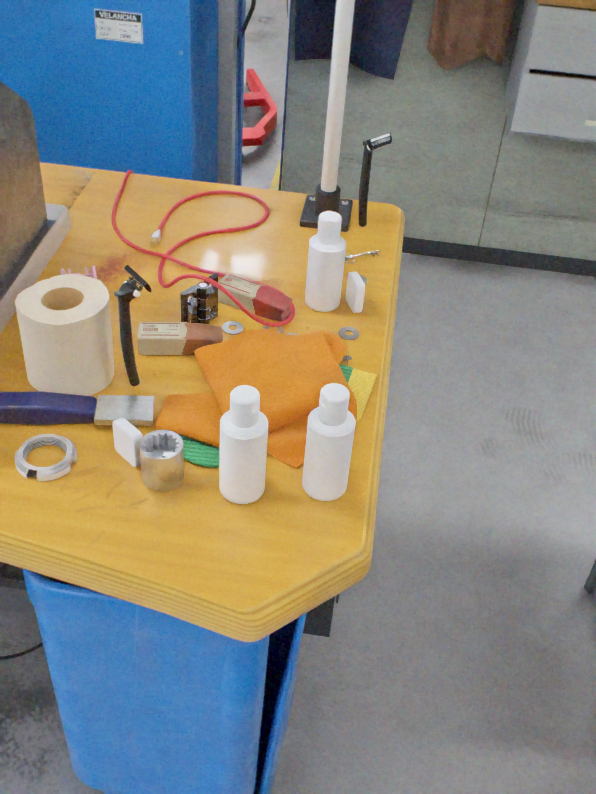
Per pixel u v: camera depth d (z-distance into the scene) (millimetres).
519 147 2703
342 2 1110
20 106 1057
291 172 2859
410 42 2553
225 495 883
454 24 2416
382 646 1828
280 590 808
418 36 2539
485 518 2110
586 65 2250
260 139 3467
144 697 1001
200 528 857
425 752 1660
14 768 1592
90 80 1957
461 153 2740
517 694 1763
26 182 1105
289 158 2829
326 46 2590
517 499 2162
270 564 830
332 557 840
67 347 941
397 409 2386
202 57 2006
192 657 935
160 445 900
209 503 882
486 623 1885
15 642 1784
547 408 2425
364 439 965
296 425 971
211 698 982
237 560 831
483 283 2875
